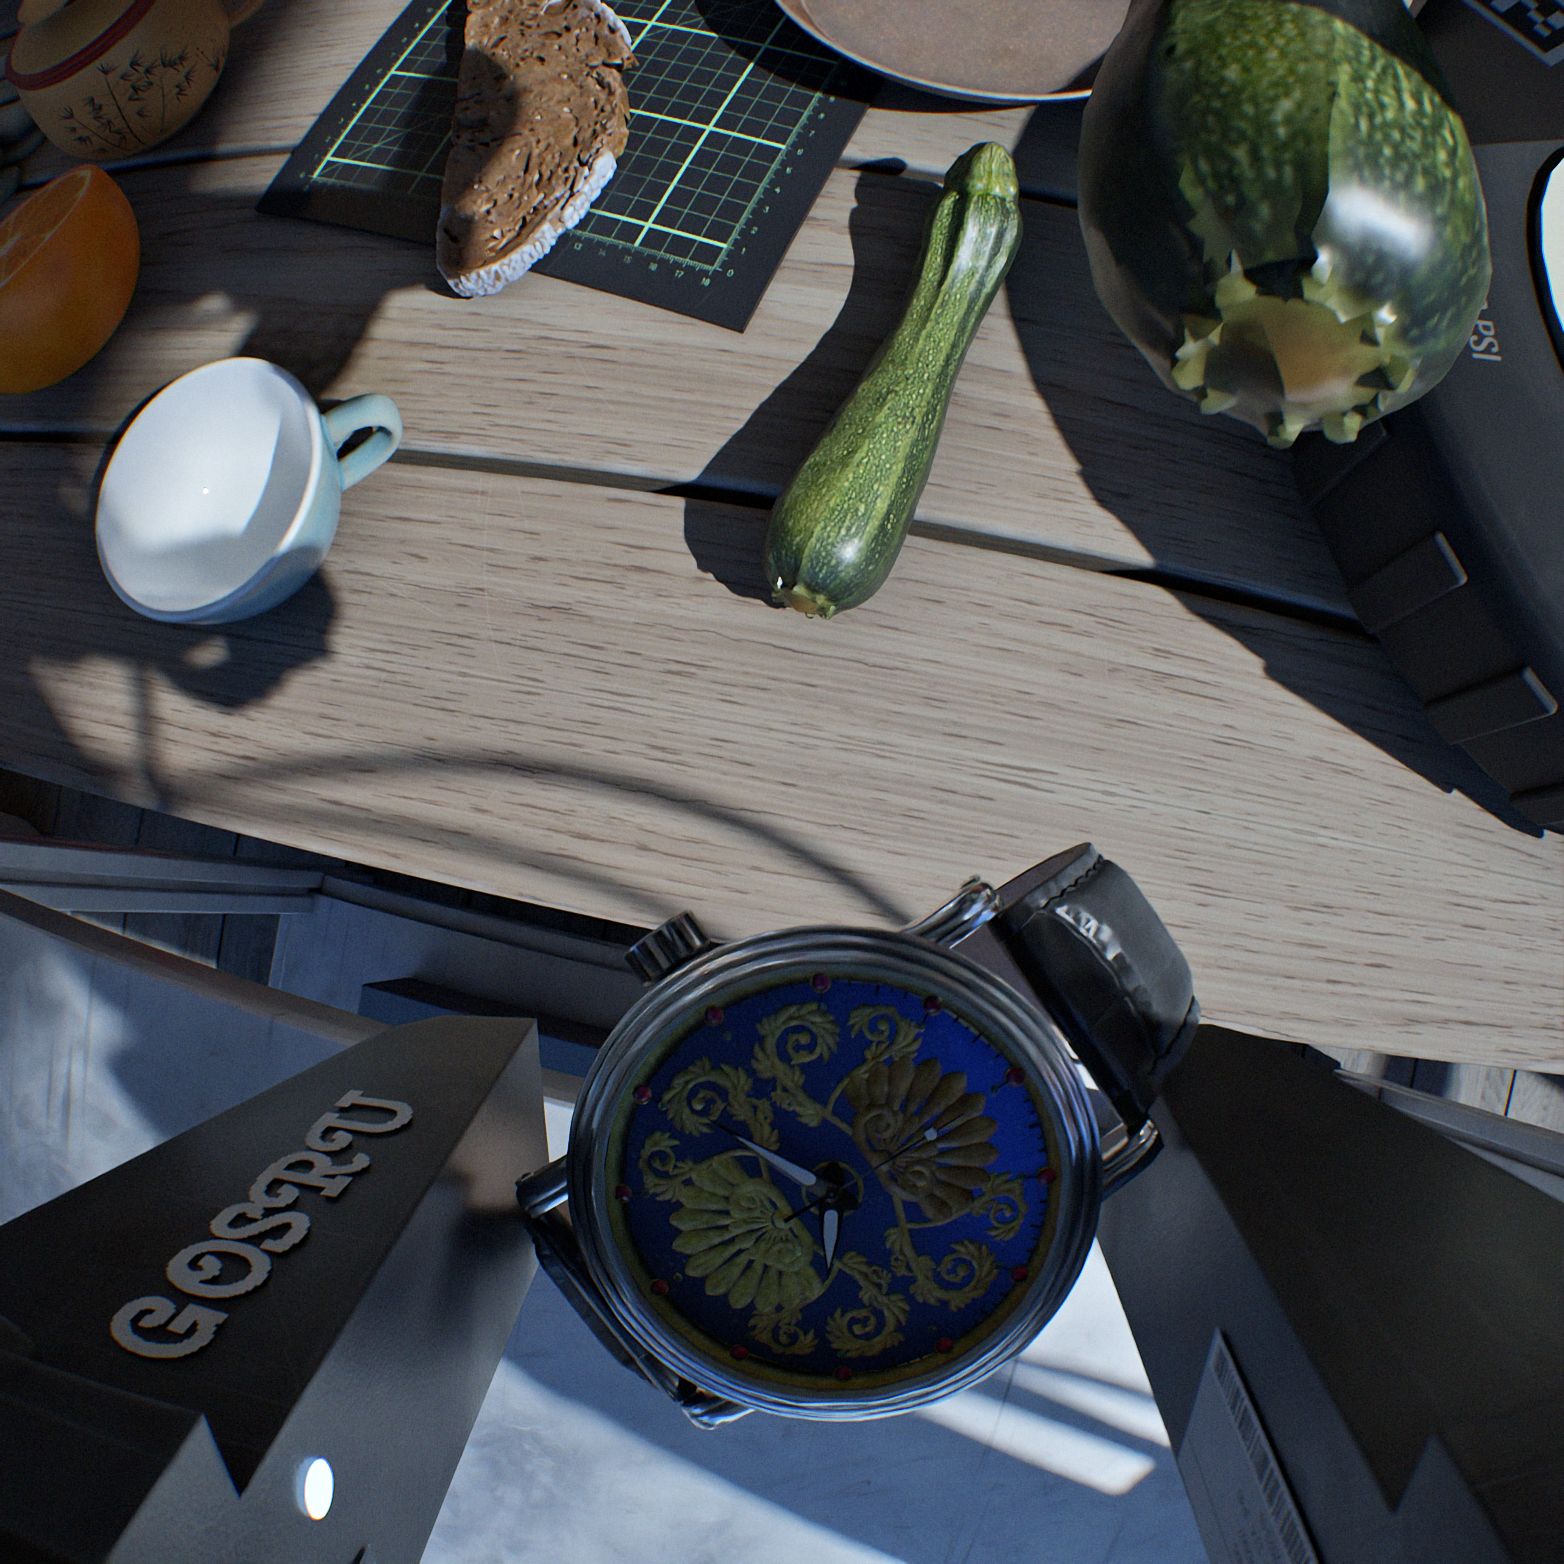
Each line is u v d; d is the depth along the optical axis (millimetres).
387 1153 83
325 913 944
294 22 388
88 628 360
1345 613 343
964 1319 87
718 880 341
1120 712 341
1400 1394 51
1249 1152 83
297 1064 317
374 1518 59
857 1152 89
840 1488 298
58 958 324
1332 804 335
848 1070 90
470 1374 84
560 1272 98
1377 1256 66
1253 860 335
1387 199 66
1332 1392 53
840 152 361
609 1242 87
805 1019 90
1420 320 72
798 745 344
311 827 348
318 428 309
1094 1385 298
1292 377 77
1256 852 335
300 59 384
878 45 360
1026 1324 85
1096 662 343
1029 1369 299
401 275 367
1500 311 241
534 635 351
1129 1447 295
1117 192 78
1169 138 71
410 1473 67
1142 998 96
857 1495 297
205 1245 66
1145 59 74
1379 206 66
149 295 374
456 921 949
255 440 350
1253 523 345
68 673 358
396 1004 832
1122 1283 102
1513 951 327
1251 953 332
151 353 371
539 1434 303
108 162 386
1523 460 238
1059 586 345
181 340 370
